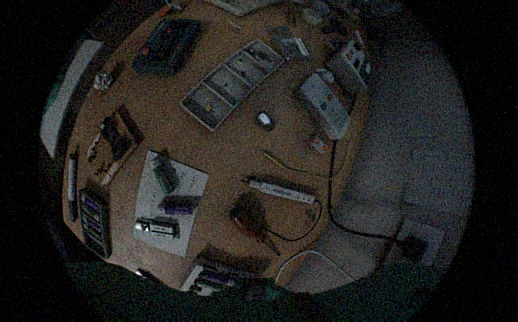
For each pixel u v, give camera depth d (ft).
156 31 0.381
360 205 0.757
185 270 0.600
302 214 0.783
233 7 0.486
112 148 0.425
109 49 1.611
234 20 0.557
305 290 0.710
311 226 0.816
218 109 0.588
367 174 0.809
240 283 0.254
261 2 0.570
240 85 0.605
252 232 0.611
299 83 0.710
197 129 0.581
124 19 1.443
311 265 0.822
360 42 0.885
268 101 0.666
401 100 0.655
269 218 0.719
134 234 0.502
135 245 0.506
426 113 0.428
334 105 0.701
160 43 0.406
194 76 0.548
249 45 0.563
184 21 0.420
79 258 1.192
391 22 0.665
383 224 0.545
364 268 0.494
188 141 0.574
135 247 0.506
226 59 0.535
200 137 0.589
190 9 0.459
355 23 0.925
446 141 0.273
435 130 0.358
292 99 0.704
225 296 0.187
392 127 0.712
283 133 0.702
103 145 0.407
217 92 0.578
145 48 0.384
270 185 0.661
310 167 0.769
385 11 0.724
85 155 0.359
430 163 0.374
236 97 0.606
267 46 0.585
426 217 0.312
